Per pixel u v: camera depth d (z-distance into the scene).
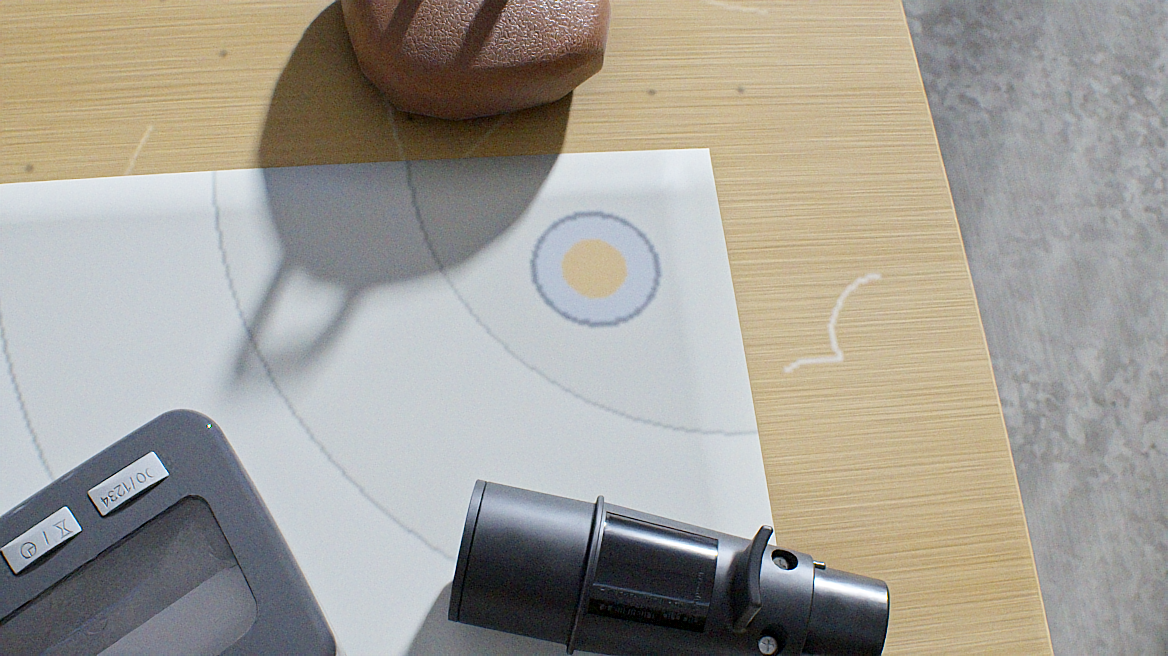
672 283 0.539
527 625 0.449
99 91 0.540
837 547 0.508
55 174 0.525
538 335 0.525
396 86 0.529
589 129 0.561
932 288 0.554
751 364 0.531
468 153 0.550
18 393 0.491
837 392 0.531
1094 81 1.611
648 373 0.524
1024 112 1.580
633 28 0.582
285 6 0.565
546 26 0.534
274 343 0.510
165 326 0.507
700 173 0.559
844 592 0.452
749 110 0.574
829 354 0.537
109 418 0.492
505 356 0.520
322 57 0.558
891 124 0.580
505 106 0.540
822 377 0.533
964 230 1.509
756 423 0.522
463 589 0.444
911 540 0.513
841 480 0.518
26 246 0.512
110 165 0.529
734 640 0.445
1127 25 1.652
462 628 0.480
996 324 1.471
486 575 0.442
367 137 0.547
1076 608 1.362
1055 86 1.600
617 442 0.513
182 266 0.517
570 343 0.525
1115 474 1.423
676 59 0.579
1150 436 1.445
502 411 0.512
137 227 0.520
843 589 0.453
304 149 0.542
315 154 0.542
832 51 0.591
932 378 0.539
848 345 0.539
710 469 0.513
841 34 0.595
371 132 0.548
